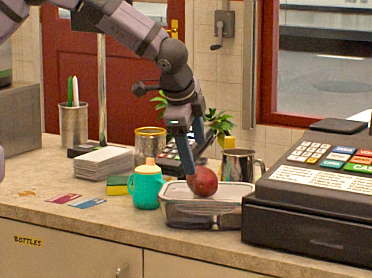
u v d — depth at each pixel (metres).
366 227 1.879
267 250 2.013
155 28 1.902
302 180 2.008
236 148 2.397
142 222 2.194
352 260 1.909
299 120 5.022
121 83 5.519
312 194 1.963
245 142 5.151
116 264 2.188
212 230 2.140
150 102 5.437
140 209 2.290
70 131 2.865
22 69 5.889
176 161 2.348
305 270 1.925
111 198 2.379
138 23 1.893
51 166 2.679
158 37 1.900
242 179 2.332
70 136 2.869
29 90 2.817
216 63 5.150
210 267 2.051
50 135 3.055
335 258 1.943
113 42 5.487
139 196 2.274
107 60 5.545
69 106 2.883
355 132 2.187
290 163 2.085
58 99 5.792
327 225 1.923
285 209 2.080
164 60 1.895
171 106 1.975
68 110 2.849
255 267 1.987
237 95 5.121
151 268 2.136
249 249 2.019
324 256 1.955
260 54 5.044
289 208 1.977
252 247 2.031
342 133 2.170
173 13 5.235
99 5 1.874
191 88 1.956
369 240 1.881
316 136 2.187
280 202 1.992
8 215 2.335
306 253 1.976
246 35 4.948
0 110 2.722
